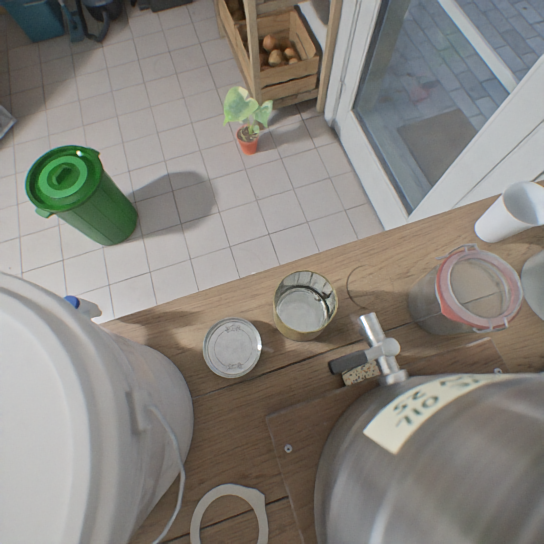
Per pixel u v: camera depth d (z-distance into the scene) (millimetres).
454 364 308
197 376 443
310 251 1465
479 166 843
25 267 1495
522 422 105
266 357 448
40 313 201
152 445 254
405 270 481
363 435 205
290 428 295
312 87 1603
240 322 463
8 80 1902
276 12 1569
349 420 255
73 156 1221
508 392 134
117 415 184
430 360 310
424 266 482
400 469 135
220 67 1869
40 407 182
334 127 1668
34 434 177
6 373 188
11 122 1751
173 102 1794
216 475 402
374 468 161
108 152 1697
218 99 1788
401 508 120
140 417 210
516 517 79
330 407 300
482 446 107
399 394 222
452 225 503
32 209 1599
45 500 166
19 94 1861
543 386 126
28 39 2013
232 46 1738
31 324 196
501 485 88
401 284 475
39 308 204
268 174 1612
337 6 1229
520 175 721
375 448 175
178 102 1793
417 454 134
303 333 369
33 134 1758
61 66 1923
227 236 1507
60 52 1963
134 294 1431
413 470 129
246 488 394
